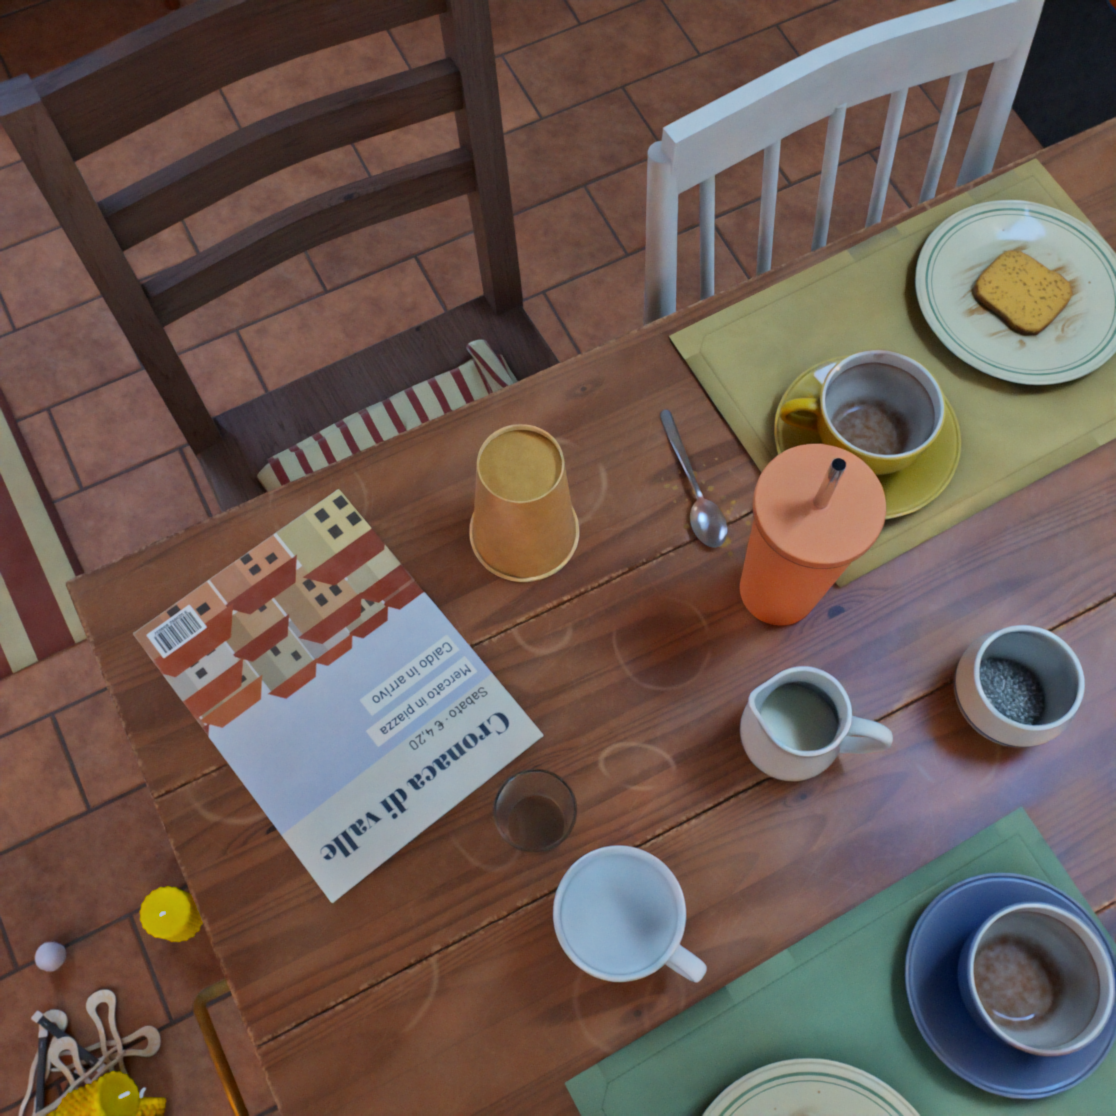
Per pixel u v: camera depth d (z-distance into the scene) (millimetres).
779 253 2065
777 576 935
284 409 1440
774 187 1209
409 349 1471
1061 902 951
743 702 1025
